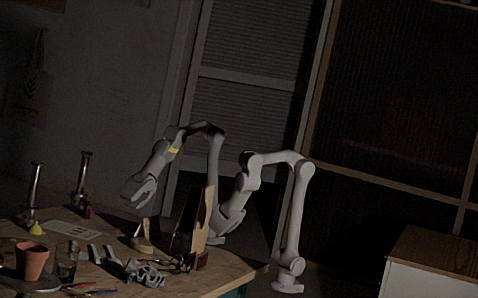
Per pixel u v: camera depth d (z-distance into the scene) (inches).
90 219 183.44
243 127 319.88
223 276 167.53
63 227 175.41
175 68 308.19
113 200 318.64
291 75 320.10
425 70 412.21
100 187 320.04
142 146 314.23
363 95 461.38
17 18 325.97
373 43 448.28
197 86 313.59
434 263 197.78
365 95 461.07
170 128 172.02
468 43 428.68
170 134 171.42
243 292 177.77
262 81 318.01
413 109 299.17
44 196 315.81
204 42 310.82
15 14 326.12
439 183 444.87
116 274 157.92
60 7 319.65
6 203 300.47
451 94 407.73
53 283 134.49
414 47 452.23
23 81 322.99
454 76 412.51
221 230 162.91
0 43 328.68
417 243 210.14
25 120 323.76
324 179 425.73
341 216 369.01
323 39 292.53
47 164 325.86
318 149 469.97
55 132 324.11
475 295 193.45
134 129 314.75
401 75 439.70
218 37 311.76
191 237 170.72
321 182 418.75
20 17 325.58
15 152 329.52
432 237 217.76
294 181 299.33
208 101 315.23
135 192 166.58
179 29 306.90
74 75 320.48
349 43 461.94
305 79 321.68
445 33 447.28
